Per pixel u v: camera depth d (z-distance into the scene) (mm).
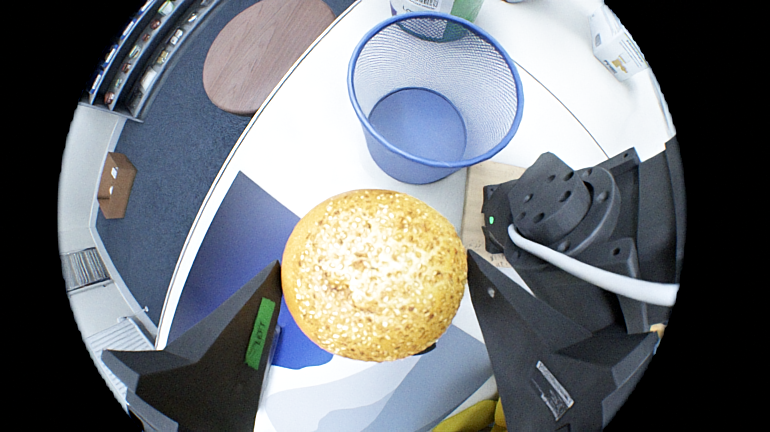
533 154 194
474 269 89
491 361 75
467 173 194
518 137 194
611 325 61
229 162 211
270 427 219
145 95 1085
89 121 786
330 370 210
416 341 81
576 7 176
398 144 196
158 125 1206
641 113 178
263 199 206
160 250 1234
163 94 1197
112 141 1179
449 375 204
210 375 51
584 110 188
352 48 199
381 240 79
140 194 1232
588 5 171
